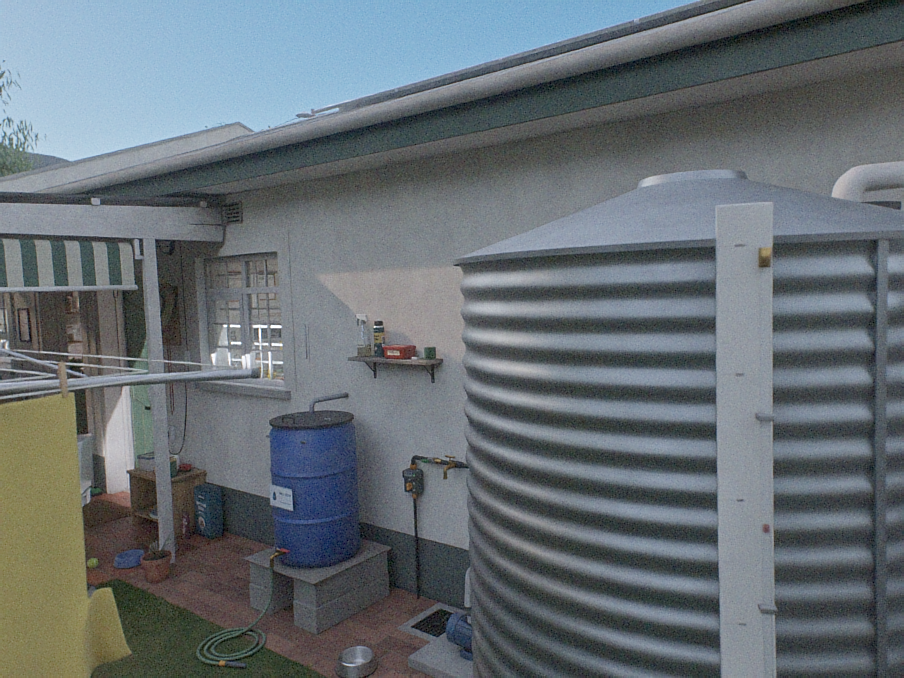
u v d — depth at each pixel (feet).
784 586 4.901
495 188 11.735
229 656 11.541
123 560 15.518
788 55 7.727
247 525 16.996
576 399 5.355
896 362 4.867
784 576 4.888
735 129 9.297
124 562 15.512
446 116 10.703
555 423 5.500
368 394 14.052
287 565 12.843
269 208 15.540
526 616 5.882
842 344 4.744
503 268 5.852
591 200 10.658
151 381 5.640
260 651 11.725
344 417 13.144
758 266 4.653
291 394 15.590
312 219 14.679
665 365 4.972
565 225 6.000
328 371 14.754
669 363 4.953
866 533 4.867
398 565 13.865
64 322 24.080
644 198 6.136
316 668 11.130
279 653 11.640
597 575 5.324
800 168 8.858
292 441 12.477
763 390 4.710
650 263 4.956
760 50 7.896
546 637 5.753
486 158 11.801
